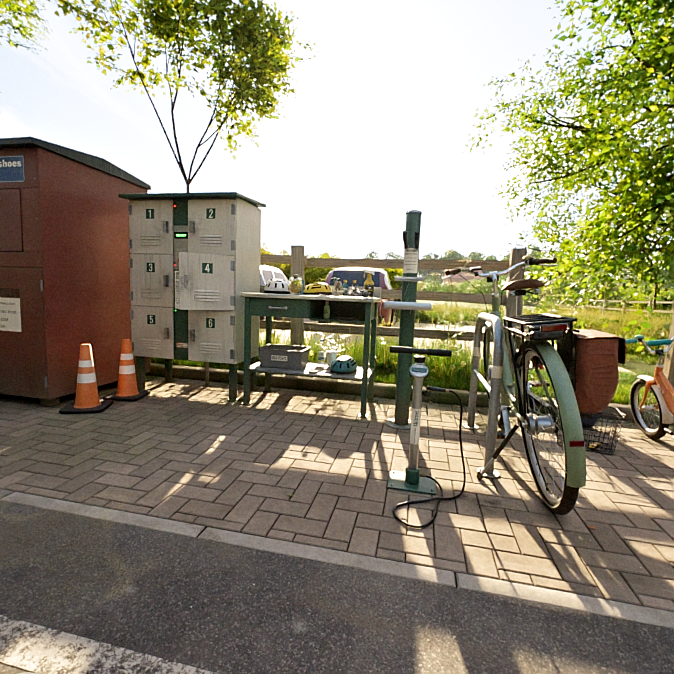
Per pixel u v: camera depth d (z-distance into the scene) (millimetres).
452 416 2884
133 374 3036
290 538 1386
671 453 2327
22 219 2588
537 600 1144
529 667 933
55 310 2696
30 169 2535
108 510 1512
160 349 3101
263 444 2220
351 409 2957
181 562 1242
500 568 1277
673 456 2286
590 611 1111
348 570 1236
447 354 1723
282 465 1964
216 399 3082
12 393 2753
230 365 3035
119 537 1353
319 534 1416
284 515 1527
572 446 1309
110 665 897
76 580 1150
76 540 1328
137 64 4208
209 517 1497
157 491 1667
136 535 1368
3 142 2488
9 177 2577
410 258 2496
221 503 1598
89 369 2689
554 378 1399
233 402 3017
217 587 1144
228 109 4142
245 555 1287
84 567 1204
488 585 1196
